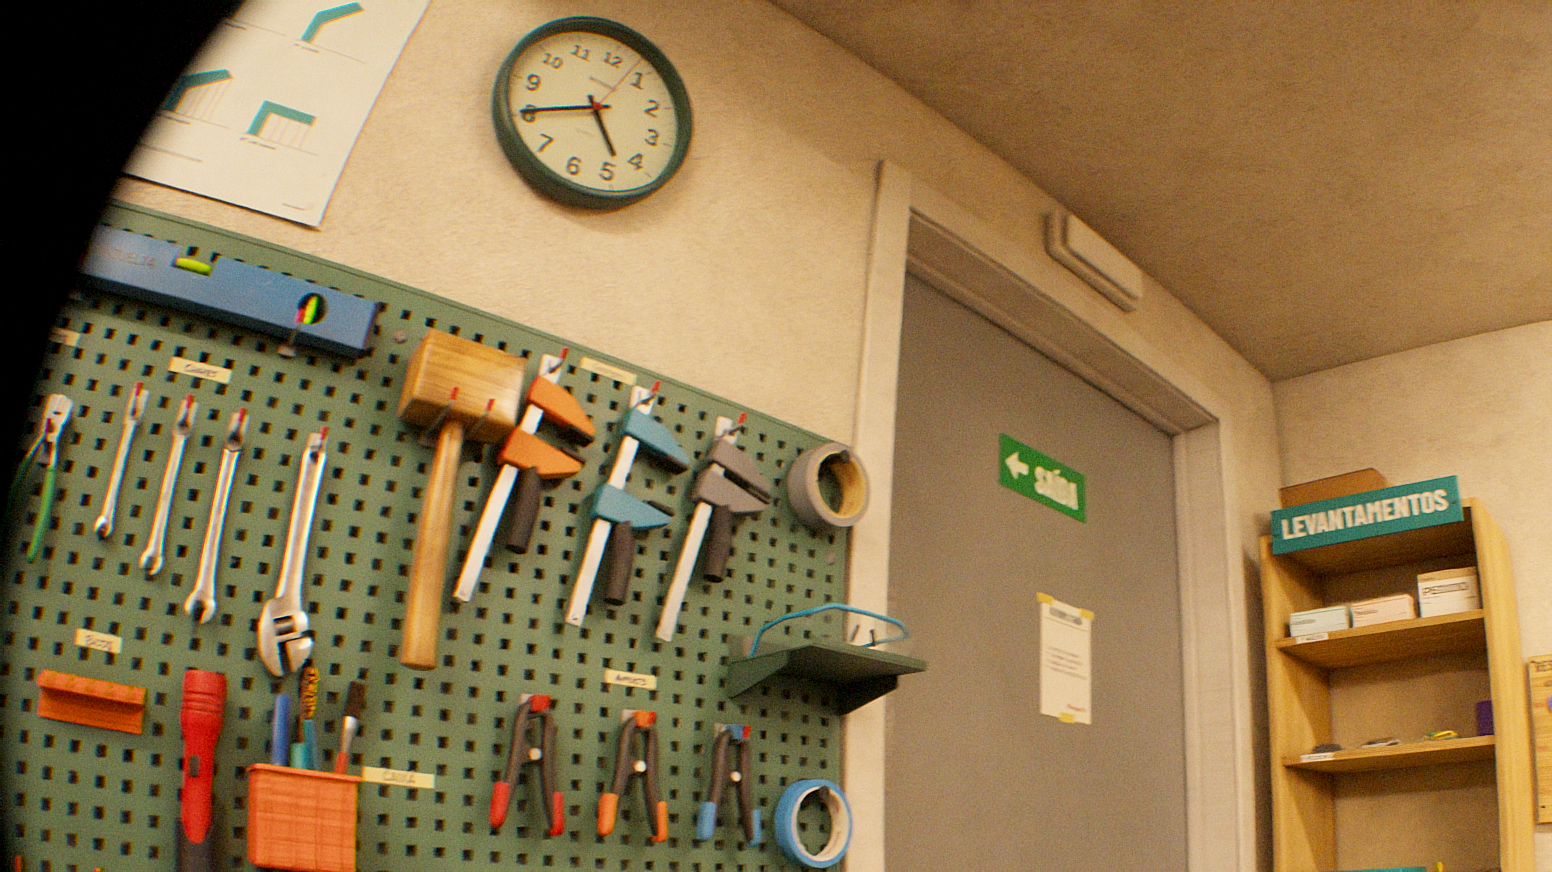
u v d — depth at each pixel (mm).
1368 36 1277
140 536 506
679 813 980
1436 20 1214
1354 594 2353
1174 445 2255
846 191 1301
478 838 784
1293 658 2192
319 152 636
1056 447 1870
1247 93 1452
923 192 1424
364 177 692
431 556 722
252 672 605
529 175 850
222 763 572
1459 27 1220
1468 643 2082
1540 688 2045
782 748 1107
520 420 853
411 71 716
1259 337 2324
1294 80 1408
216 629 575
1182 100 1479
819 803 1142
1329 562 2279
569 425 880
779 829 1068
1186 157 1642
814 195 1247
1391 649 2140
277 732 590
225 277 540
